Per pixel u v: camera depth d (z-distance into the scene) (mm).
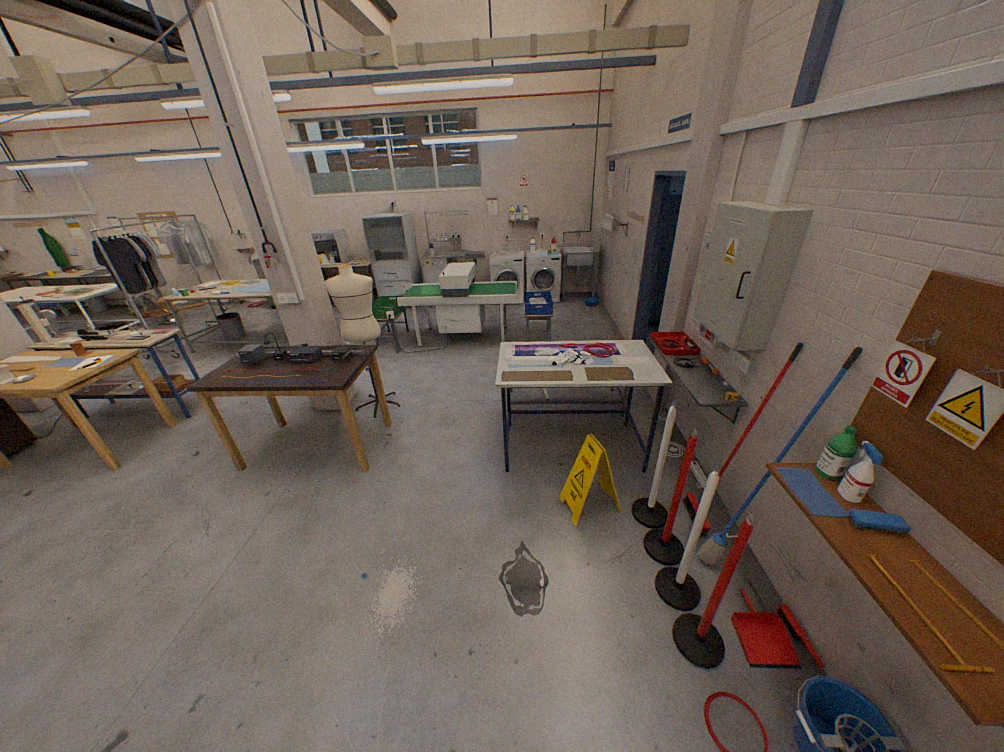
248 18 2529
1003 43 1022
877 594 1129
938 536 1211
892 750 1290
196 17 2312
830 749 1301
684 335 3132
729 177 2429
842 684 1450
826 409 1668
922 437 1244
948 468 1167
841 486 1467
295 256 3040
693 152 2749
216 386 2628
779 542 1991
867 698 1472
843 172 1557
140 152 6131
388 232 6324
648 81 3953
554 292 6478
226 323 5530
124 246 4526
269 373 2773
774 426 2023
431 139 5811
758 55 2104
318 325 3360
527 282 6416
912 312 1272
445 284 4631
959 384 1092
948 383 1164
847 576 1564
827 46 1607
